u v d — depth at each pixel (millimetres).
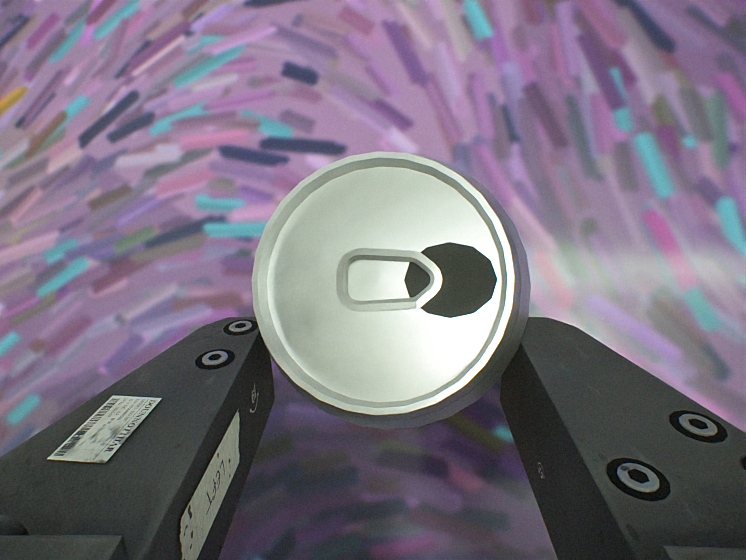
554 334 114
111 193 246
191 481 76
